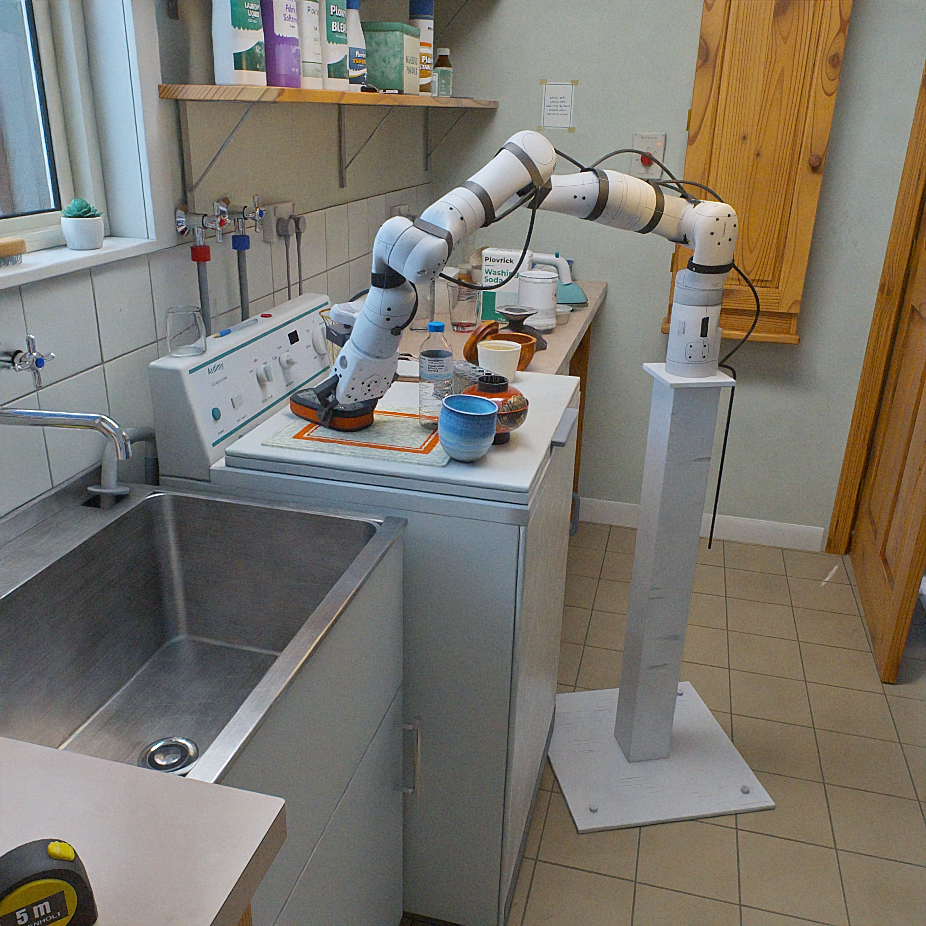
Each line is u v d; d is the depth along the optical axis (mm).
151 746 1197
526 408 1400
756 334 2764
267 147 1832
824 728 2216
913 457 2388
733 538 3178
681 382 1690
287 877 1007
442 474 1299
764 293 2722
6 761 760
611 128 2796
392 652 1325
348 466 1328
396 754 1419
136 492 1367
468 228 1304
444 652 1402
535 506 1342
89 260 1296
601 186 1493
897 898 1738
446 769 1489
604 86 2757
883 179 2657
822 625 2665
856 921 1686
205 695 1304
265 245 1862
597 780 2004
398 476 1313
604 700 2277
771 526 3129
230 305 1747
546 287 2197
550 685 1927
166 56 1454
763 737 2178
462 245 3052
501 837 1515
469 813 1512
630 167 2803
